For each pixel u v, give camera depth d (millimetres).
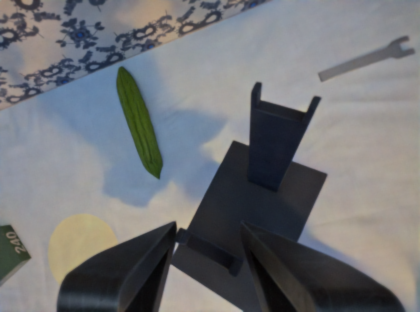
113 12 317
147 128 365
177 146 387
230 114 371
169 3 326
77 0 289
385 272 312
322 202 333
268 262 92
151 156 363
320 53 347
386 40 329
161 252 112
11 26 301
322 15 350
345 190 328
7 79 392
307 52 351
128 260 87
